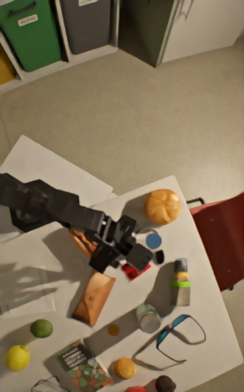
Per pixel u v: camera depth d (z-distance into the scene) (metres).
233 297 1.546
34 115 1.616
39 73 1.605
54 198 0.549
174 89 1.666
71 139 1.608
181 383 0.782
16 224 0.977
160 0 1.189
